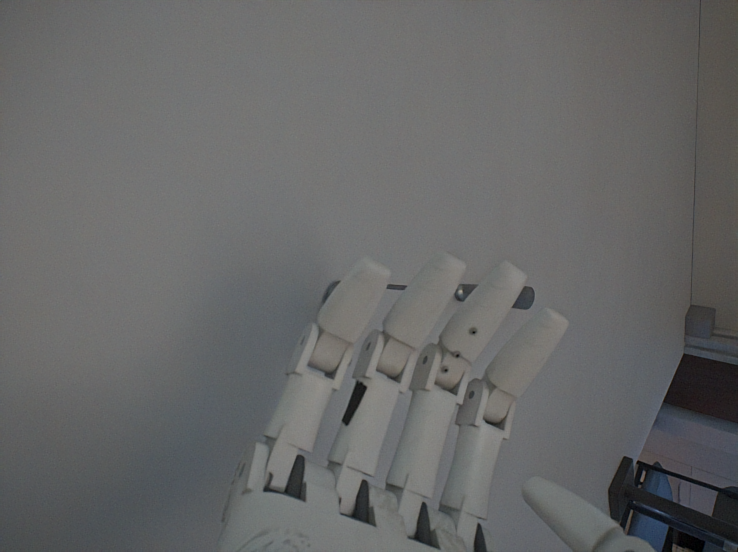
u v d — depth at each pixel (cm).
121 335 16.4
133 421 17.1
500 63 30.8
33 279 14.4
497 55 30.4
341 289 13.9
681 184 68.3
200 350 18.6
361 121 22.9
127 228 16.1
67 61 14.2
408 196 26.2
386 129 24.2
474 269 32.0
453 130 28.2
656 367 72.8
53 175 14.4
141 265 16.6
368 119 23.2
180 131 16.9
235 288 19.3
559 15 35.5
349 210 23.2
